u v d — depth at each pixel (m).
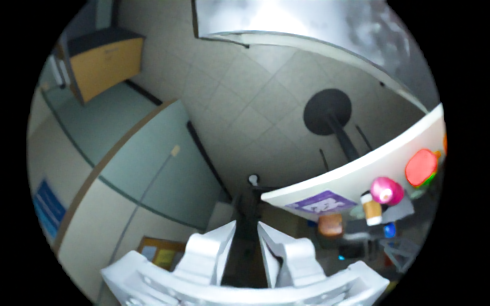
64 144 0.298
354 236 0.894
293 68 0.597
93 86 0.385
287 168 1.374
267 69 0.659
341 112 0.655
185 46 0.629
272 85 0.735
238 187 2.142
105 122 0.633
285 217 2.287
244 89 0.820
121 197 0.518
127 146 0.583
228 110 1.005
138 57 0.641
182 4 0.362
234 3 0.120
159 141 0.860
